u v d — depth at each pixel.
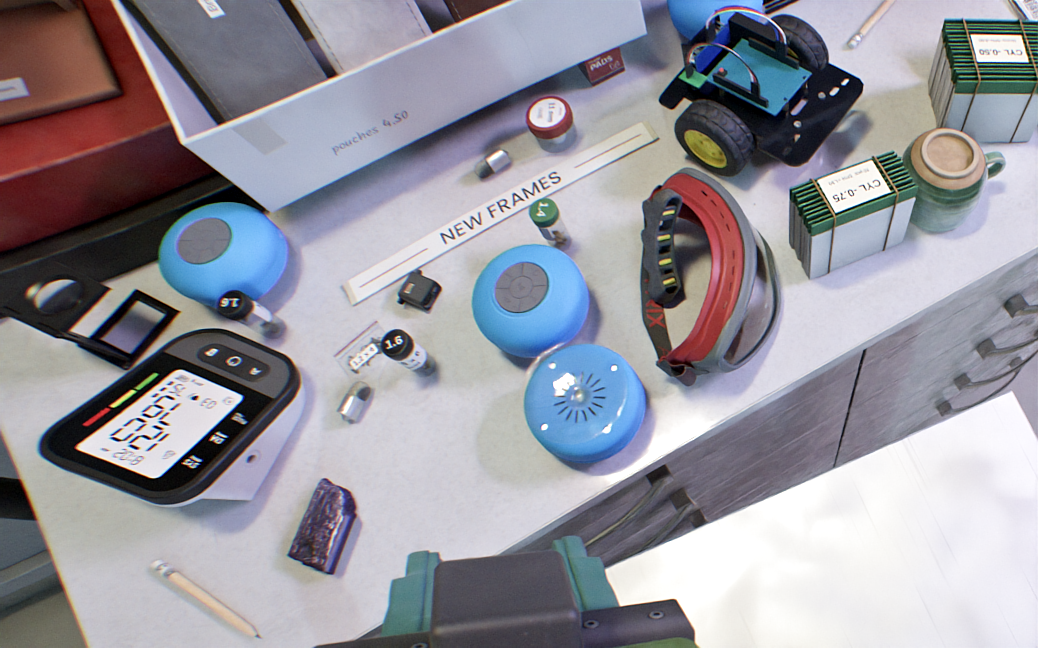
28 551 1.053
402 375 0.525
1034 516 0.550
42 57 0.452
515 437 0.525
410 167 0.573
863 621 0.514
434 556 0.232
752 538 0.519
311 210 0.551
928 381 1.028
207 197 0.504
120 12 0.443
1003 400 0.572
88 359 0.494
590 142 0.600
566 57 0.561
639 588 0.499
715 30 0.550
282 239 0.515
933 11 0.687
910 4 0.686
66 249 0.477
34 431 0.476
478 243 0.562
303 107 0.452
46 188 0.450
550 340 0.508
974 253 0.616
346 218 0.553
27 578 1.071
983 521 0.544
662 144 0.608
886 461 0.547
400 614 0.193
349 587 0.478
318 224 0.548
